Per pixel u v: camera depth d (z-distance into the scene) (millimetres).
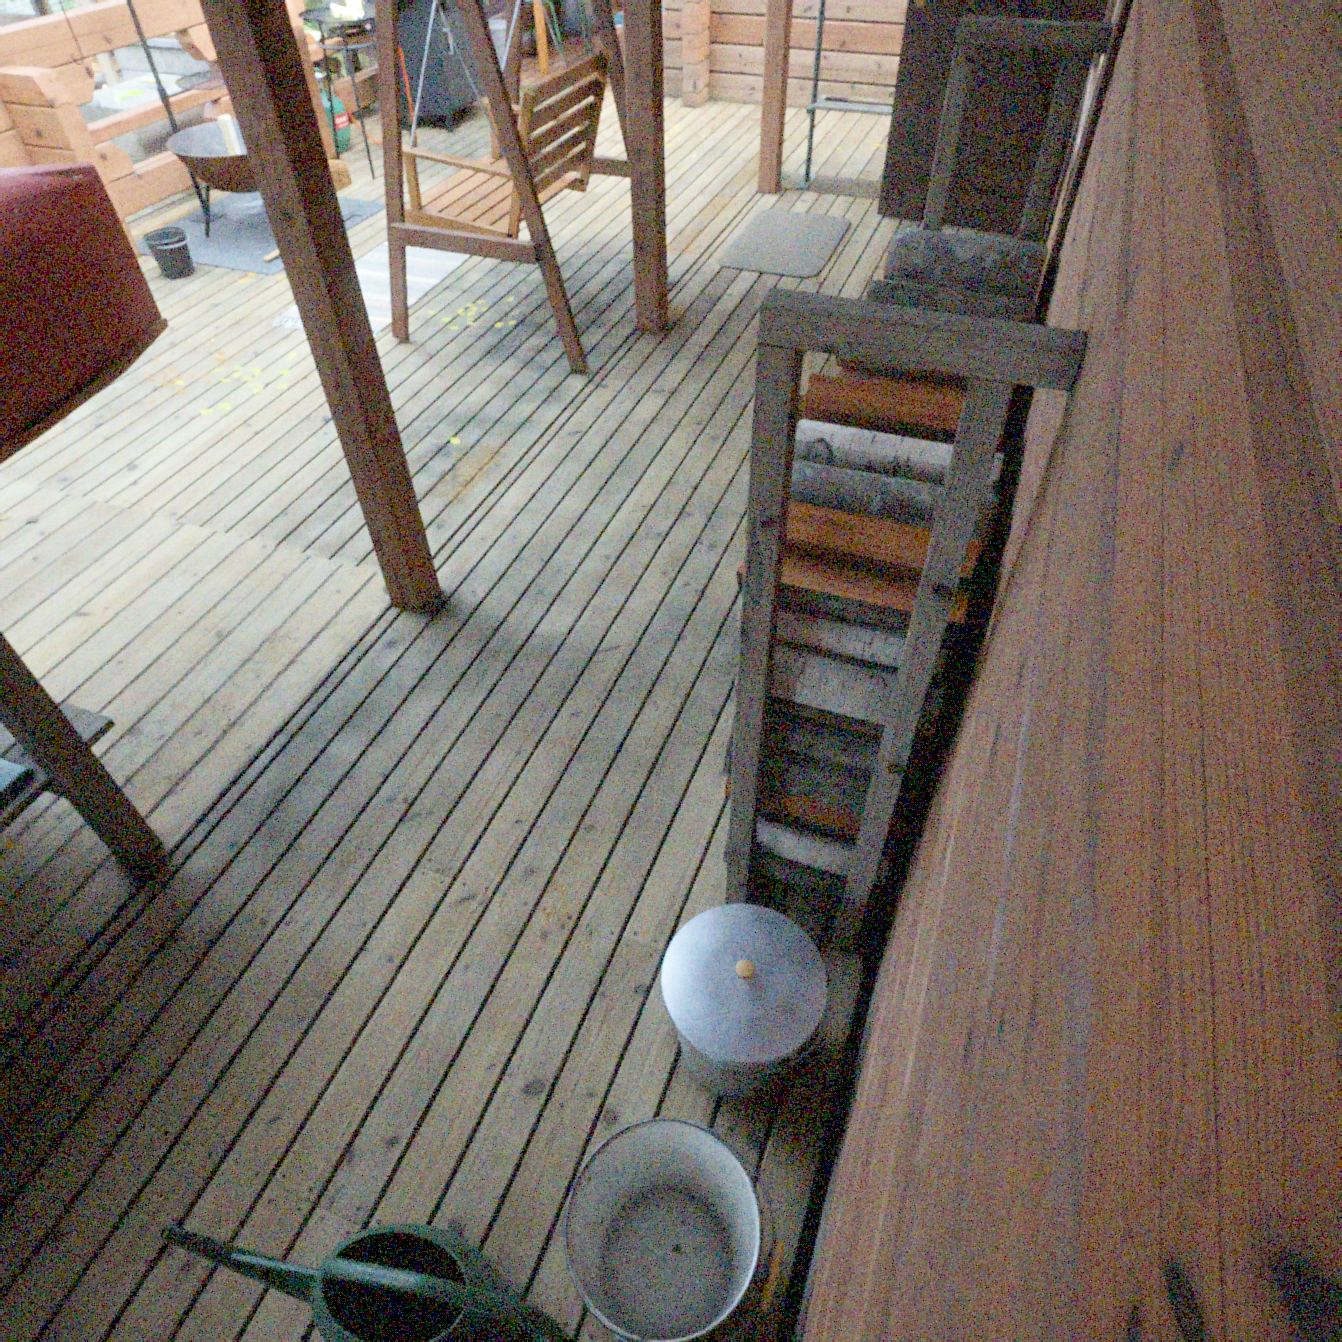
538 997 1752
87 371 1760
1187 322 419
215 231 4593
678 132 5700
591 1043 1687
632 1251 1448
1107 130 1458
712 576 2658
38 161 4063
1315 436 256
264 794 2103
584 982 1770
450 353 3638
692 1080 1638
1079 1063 302
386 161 3169
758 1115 1594
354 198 4927
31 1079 1654
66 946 1837
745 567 1201
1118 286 741
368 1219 1495
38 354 1630
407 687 2337
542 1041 1690
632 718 2252
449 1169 1539
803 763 1569
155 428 3258
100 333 1796
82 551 2752
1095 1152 249
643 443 3147
